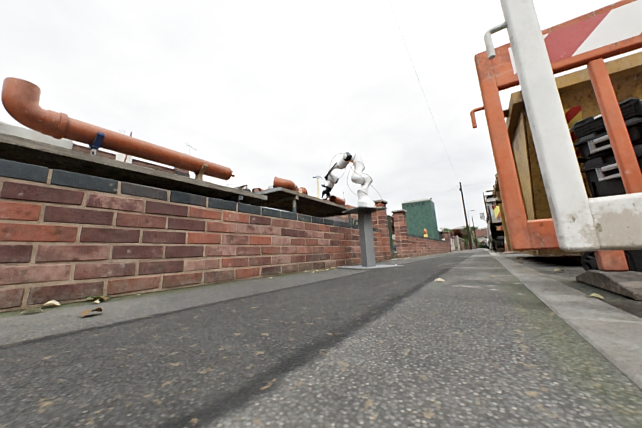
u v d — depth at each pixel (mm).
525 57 621
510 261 2438
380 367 324
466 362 328
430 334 442
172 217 1346
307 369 327
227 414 240
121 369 350
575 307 572
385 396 259
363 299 800
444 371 306
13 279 863
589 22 918
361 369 321
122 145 1369
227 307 761
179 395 277
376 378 296
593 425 205
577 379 276
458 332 447
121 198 1161
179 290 1238
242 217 1740
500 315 546
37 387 308
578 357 329
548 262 2130
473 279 1192
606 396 243
